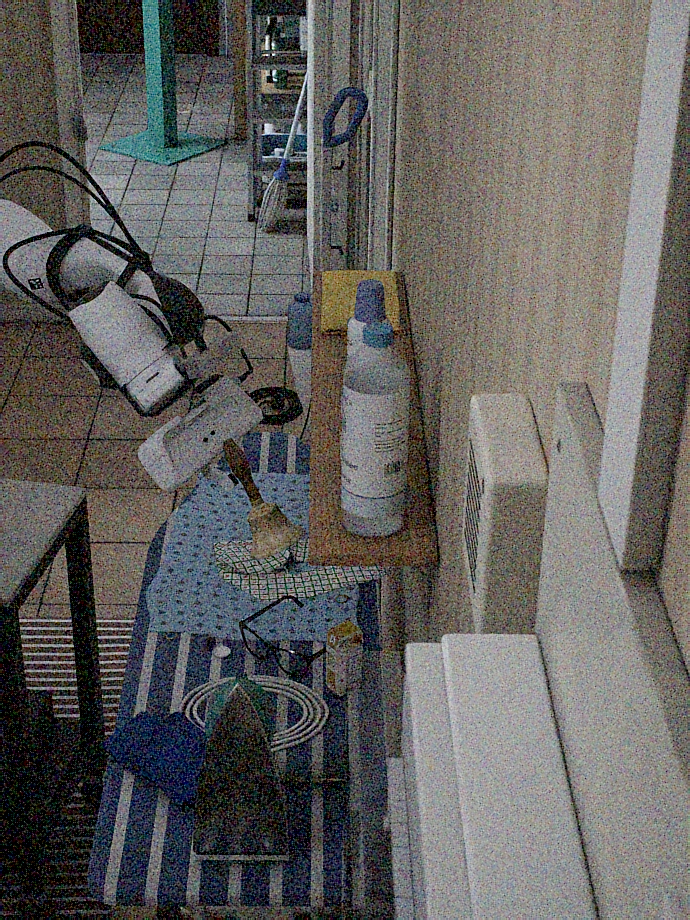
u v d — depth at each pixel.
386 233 2.879
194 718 2.121
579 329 0.820
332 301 2.351
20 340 5.339
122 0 8.736
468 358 1.420
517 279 1.076
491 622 0.954
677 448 0.596
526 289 1.029
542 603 0.840
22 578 2.605
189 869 1.864
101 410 4.872
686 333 0.574
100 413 4.854
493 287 1.222
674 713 0.552
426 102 1.999
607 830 0.649
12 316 5.464
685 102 0.531
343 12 4.949
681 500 0.588
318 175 5.306
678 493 0.593
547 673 0.820
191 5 8.744
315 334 2.252
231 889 1.835
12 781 2.745
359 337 1.915
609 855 0.645
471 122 1.408
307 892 1.832
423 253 2.035
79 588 2.949
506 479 0.907
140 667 2.223
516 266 1.082
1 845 2.832
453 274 1.583
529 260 1.016
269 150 6.845
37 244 2.178
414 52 2.258
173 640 2.283
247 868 1.866
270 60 6.179
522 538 0.924
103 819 1.940
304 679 2.202
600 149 0.763
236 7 7.122
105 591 3.963
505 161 1.150
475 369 1.357
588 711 0.696
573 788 0.735
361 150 5.071
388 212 2.857
